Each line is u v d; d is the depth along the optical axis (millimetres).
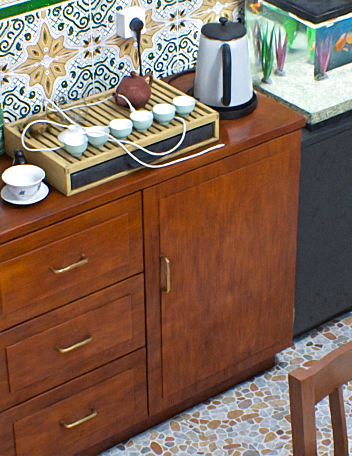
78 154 3246
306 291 4007
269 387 3949
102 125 3383
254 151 3507
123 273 3396
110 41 3619
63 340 3359
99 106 3476
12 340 3257
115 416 3599
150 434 3776
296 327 4050
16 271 3167
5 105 3493
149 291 3483
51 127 3372
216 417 3836
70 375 3432
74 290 3315
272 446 3729
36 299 3244
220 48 3482
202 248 3533
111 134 3344
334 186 3882
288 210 3691
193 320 3632
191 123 3378
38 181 3166
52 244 3201
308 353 4086
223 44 3470
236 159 3477
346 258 4060
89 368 3465
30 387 3362
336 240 3993
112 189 3256
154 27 3694
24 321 3265
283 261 3763
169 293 3527
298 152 3616
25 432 3412
